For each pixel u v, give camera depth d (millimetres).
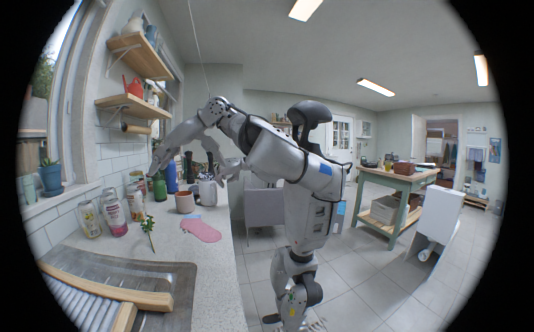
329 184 257
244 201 1486
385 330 423
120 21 372
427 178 1240
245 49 1607
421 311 403
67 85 244
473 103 1173
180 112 1802
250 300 888
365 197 2900
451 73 930
